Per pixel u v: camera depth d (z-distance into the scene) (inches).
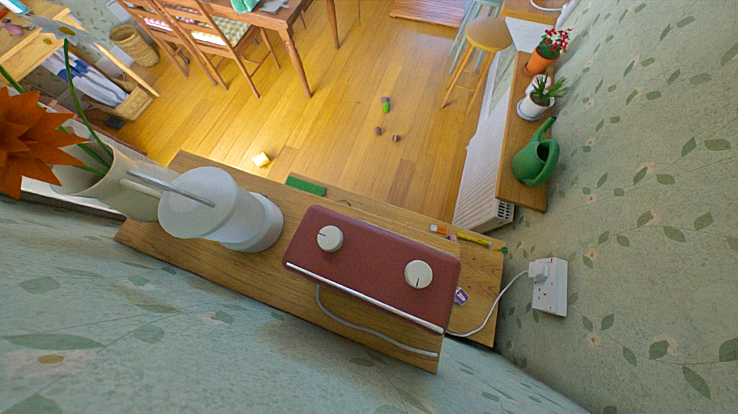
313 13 100.74
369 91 83.73
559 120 33.53
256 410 5.51
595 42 31.03
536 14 44.49
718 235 13.80
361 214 16.14
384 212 34.02
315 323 13.64
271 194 16.75
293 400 6.35
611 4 30.24
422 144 75.08
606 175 22.79
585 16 35.41
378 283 9.92
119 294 8.62
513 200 30.50
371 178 70.56
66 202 19.95
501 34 57.98
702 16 18.62
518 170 30.79
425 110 80.32
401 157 73.29
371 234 10.72
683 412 12.96
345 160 72.99
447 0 101.47
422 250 10.47
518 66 39.72
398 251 10.43
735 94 15.08
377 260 10.28
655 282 16.13
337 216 11.10
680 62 19.19
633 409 15.14
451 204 67.26
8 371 4.24
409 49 91.89
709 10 18.24
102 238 15.18
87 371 4.85
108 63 83.30
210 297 11.81
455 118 78.96
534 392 17.17
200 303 10.58
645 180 18.97
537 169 28.54
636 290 17.12
